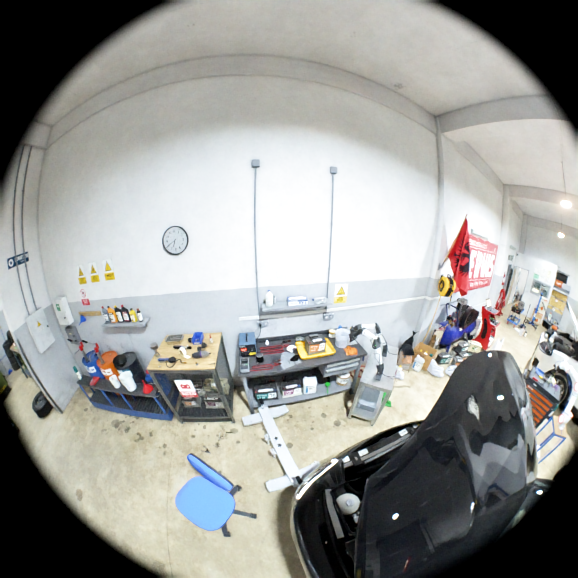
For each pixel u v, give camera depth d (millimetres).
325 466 1029
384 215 2227
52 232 885
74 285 1297
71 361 1412
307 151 1713
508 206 2947
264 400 2171
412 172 2103
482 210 2856
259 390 2133
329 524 525
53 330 1104
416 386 2434
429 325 3192
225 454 1466
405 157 1994
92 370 1391
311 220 2013
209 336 2052
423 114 1727
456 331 2922
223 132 1402
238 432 1790
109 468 632
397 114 1708
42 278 908
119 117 815
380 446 1066
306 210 1959
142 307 1774
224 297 2046
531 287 3833
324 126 1631
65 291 1236
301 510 602
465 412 393
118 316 1583
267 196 1797
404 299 2822
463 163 2277
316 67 1215
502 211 3226
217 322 2123
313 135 1652
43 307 918
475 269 3305
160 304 1840
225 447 1556
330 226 2095
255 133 1500
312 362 2018
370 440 1191
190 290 1903
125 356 1677
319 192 1920
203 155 1444
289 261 2113
